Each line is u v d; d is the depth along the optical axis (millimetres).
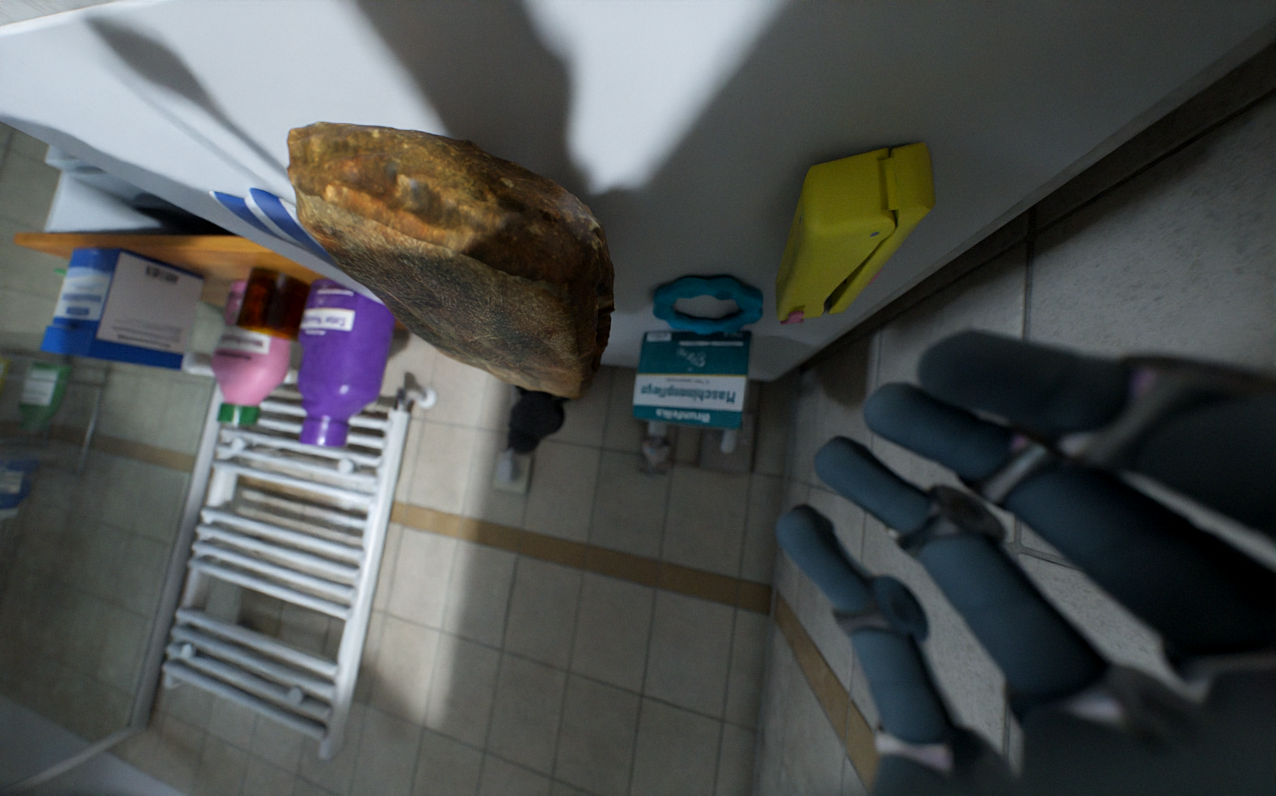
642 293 284
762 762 519
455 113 139
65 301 523
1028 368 54
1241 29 83
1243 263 120
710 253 212
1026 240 204
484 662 655
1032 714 53
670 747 571
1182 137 140
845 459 82
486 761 632
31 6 124
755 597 570
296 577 655
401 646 694
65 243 523
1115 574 51
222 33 121
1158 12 82
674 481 619
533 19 103
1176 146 143
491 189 114
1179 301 135
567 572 641
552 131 141
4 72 153
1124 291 153
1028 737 51
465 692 655
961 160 127
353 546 647
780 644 511
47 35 132
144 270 522
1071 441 53
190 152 189
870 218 122
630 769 580
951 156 126
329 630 734
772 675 526
